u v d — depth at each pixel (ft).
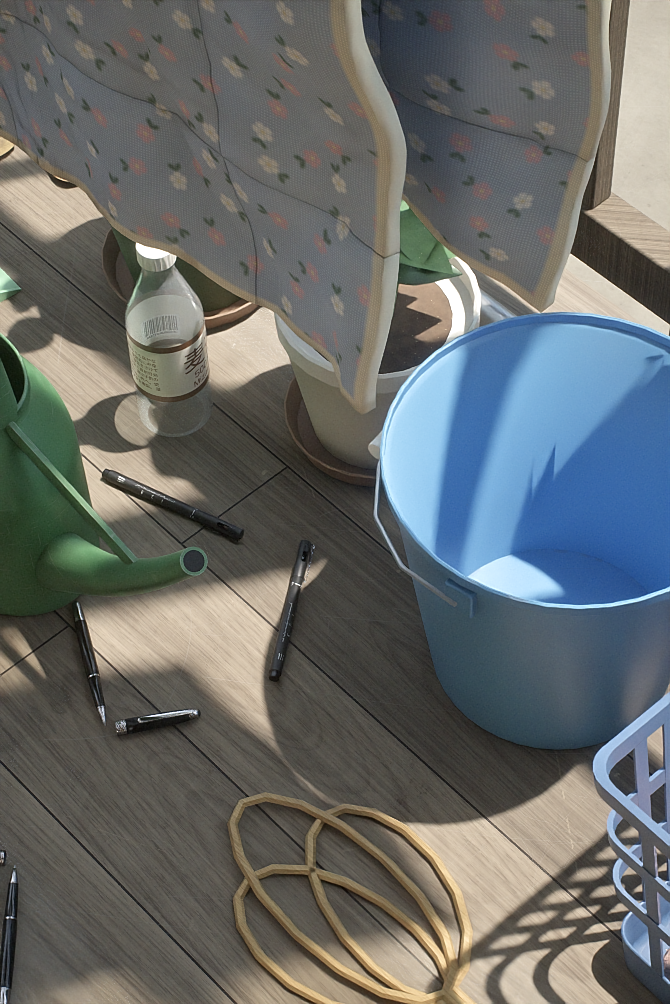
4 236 6.988
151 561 5.367
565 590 6.107
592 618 5.159
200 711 5.916
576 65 3.576
